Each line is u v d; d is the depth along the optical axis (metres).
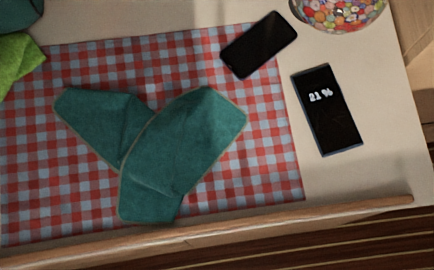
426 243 1.499
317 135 0.763
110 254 0.996
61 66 0.796
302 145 0.768
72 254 0.704
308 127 0.776
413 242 1.499
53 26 0.816
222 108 0.779
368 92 0.793
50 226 0.728
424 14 0.739
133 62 0.800
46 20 0.818
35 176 0.748
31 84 0.787
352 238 1.498
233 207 0.739
